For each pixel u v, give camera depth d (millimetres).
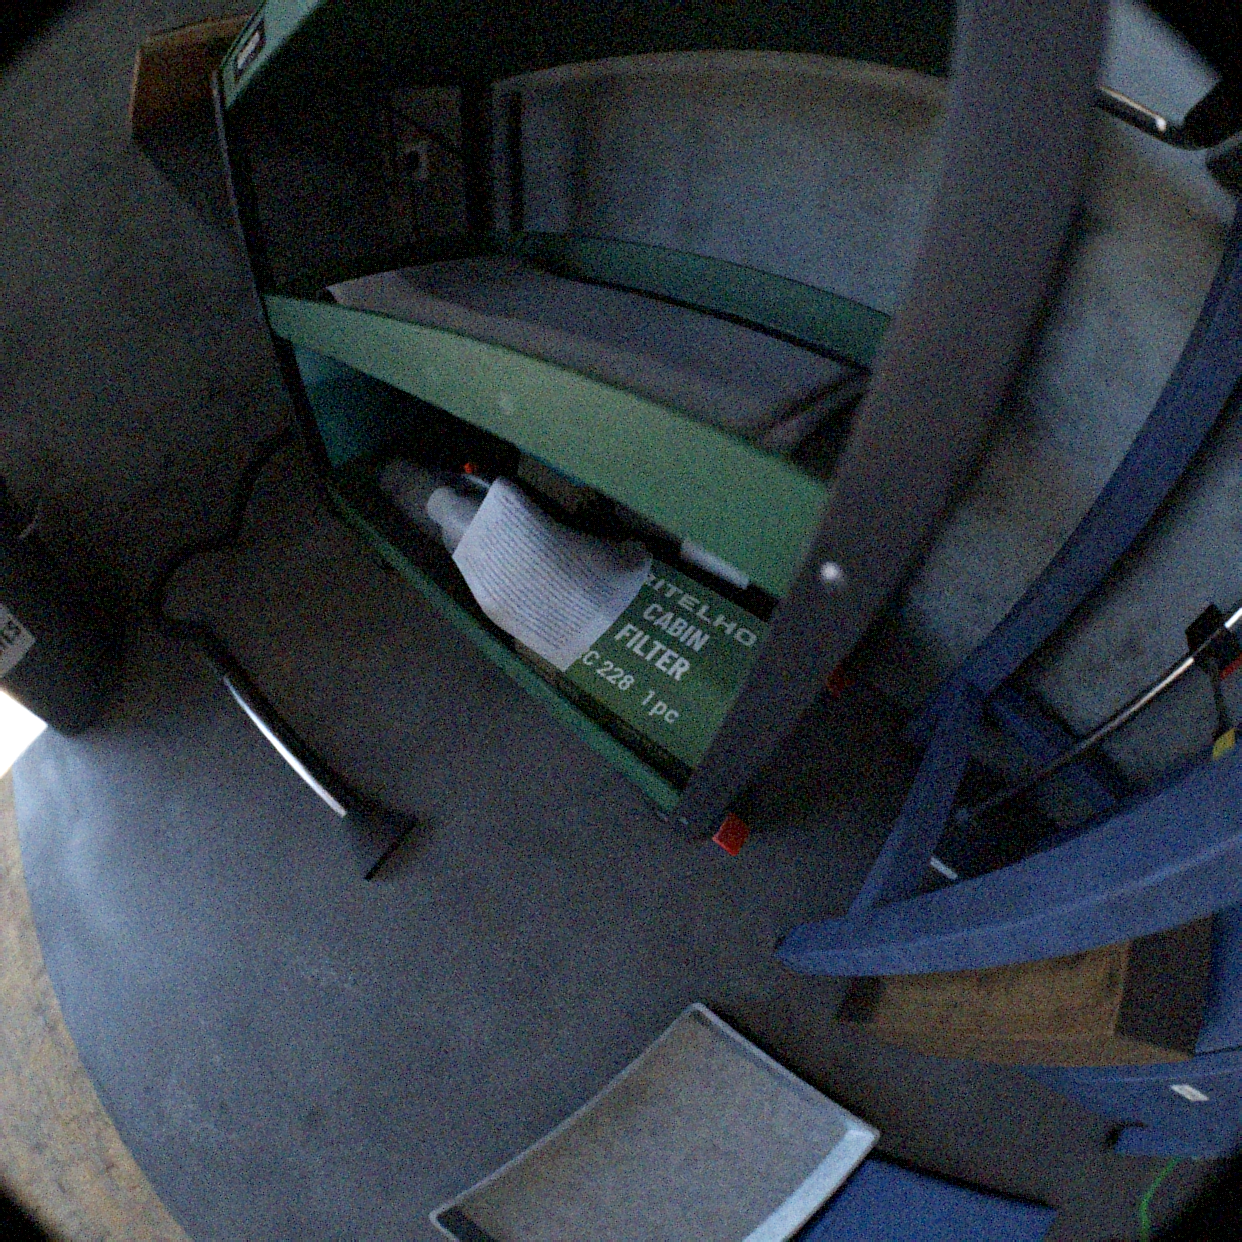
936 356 95
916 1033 283
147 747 578
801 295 405
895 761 640
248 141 441
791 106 289
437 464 800
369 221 762
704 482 190
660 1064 398
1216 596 244
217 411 776
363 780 597
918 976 338
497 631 578
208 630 737
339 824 555
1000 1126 271
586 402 206
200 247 527
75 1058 223
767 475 167
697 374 326
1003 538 443
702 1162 315
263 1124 282
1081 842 145
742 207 414
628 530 701
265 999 393
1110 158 120
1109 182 138
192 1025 340
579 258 548
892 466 124
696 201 441
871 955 285
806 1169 295
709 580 645
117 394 563
